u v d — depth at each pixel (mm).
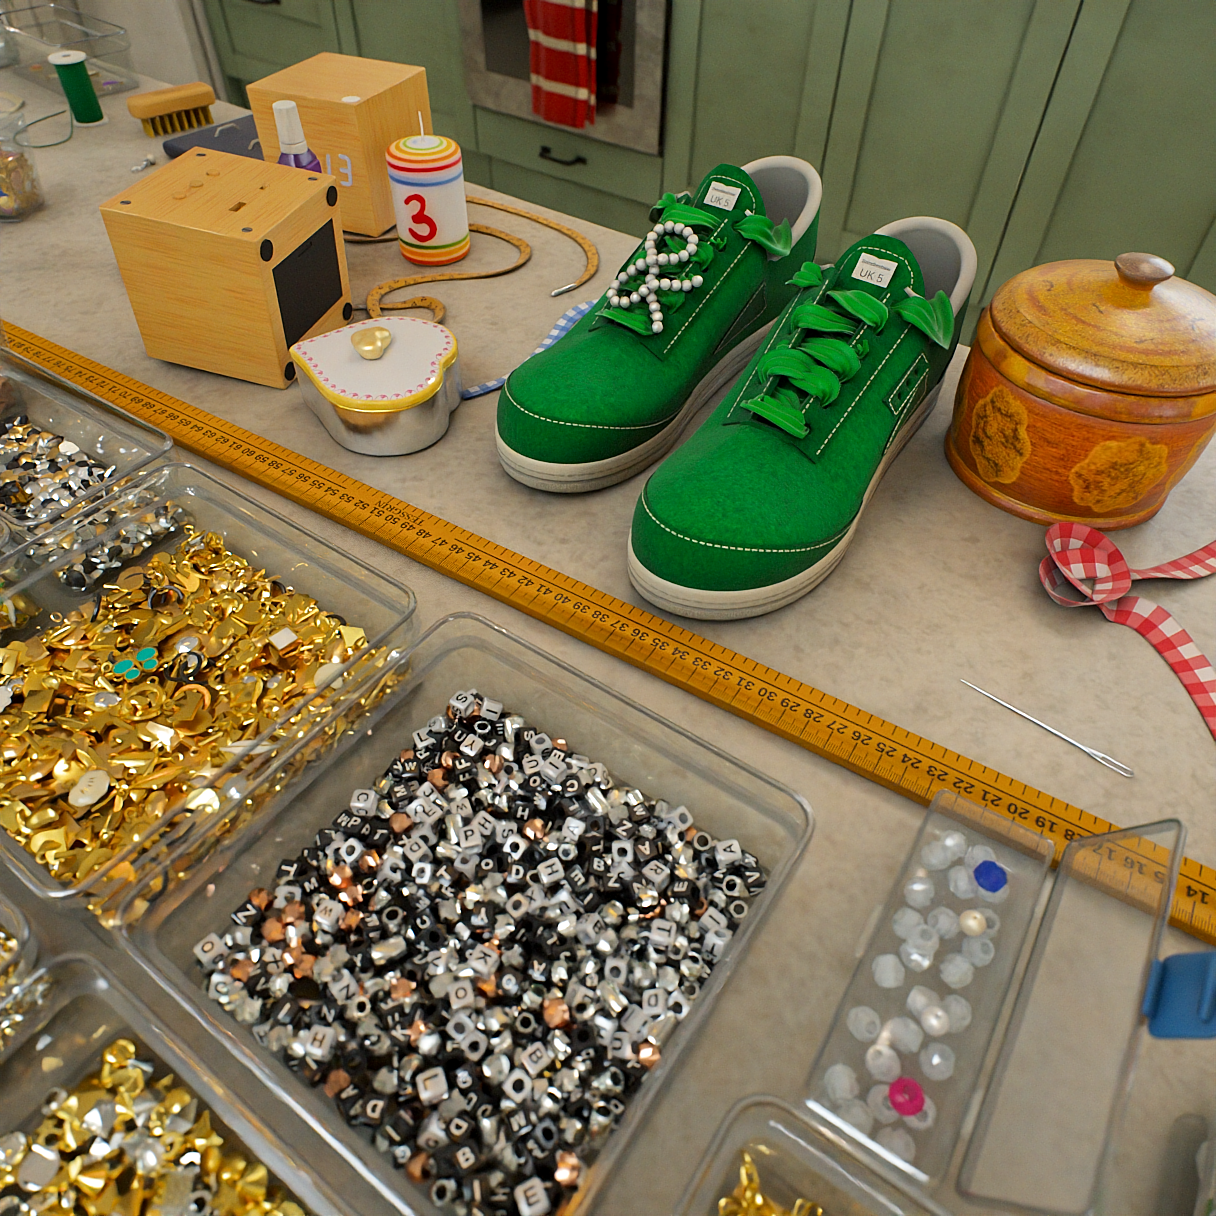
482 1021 264
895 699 367
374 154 626
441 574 415
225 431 481
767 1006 281
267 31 2643
